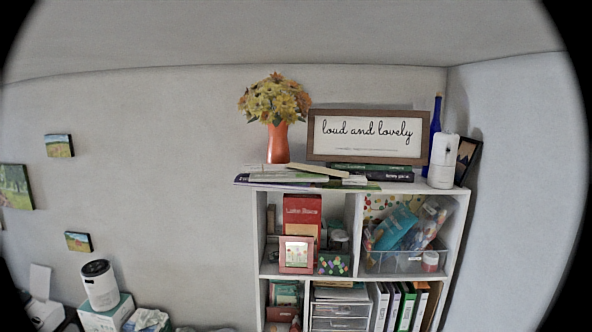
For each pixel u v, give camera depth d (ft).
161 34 1.936
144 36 1.962
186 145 4.233
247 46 2.537
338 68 3.816
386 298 3.459
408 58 3.095
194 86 3.991
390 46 2.424
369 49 2.623
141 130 4.211
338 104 3.944
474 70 3.067
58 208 4.701
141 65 3.701
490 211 2.772
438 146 2.986
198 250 4.716
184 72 3.945
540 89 2.048
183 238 4.671
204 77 3.949
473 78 3.097
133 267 4.916
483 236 2.869
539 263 1.998
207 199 4.451
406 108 3.902
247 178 3.032
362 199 3.097
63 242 4.901
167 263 4.834
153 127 4.187
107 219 4.678
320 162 4.183
